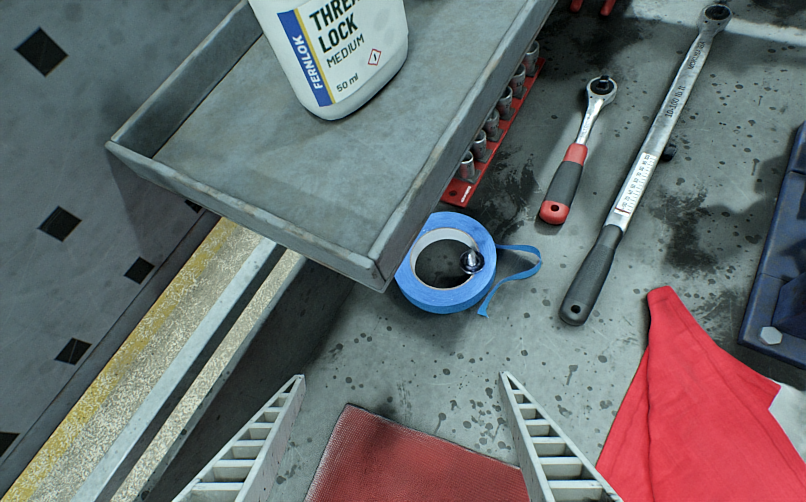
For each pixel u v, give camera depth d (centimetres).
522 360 38.9
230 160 15.6
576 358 38.2
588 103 48.8
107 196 15.7
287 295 35.1
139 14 14.4
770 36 49.8
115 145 14.8
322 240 11.6
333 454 36.6
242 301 53.4
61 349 16.4
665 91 49.0
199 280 158.1
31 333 15.3
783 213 39.6
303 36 12.2
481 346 40.1
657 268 40.4
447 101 15.0
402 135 14.7
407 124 14.9
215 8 16.6
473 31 16.4
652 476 32.9
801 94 45.8
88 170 14.8
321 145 15.2
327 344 42.8
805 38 48.8
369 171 14.3
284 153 15.3
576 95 50.9
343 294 43.8
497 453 36.0
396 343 41.6
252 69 17.7
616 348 38.0
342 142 15.1
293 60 13.0
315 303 39.5
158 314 154.7
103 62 14.0
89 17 13.2
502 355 39.4
